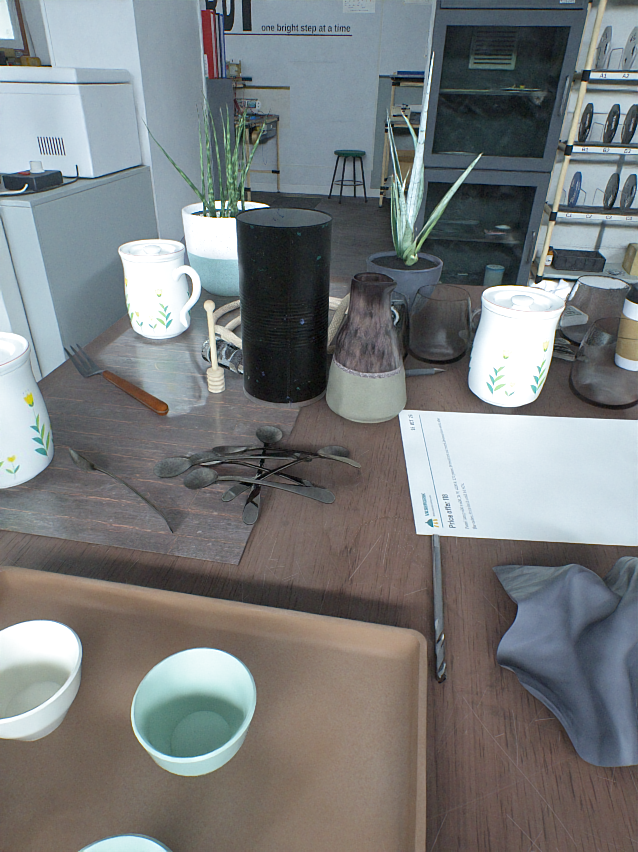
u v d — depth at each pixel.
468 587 0.425
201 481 0.524
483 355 0.639
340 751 0.315
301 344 0.610
